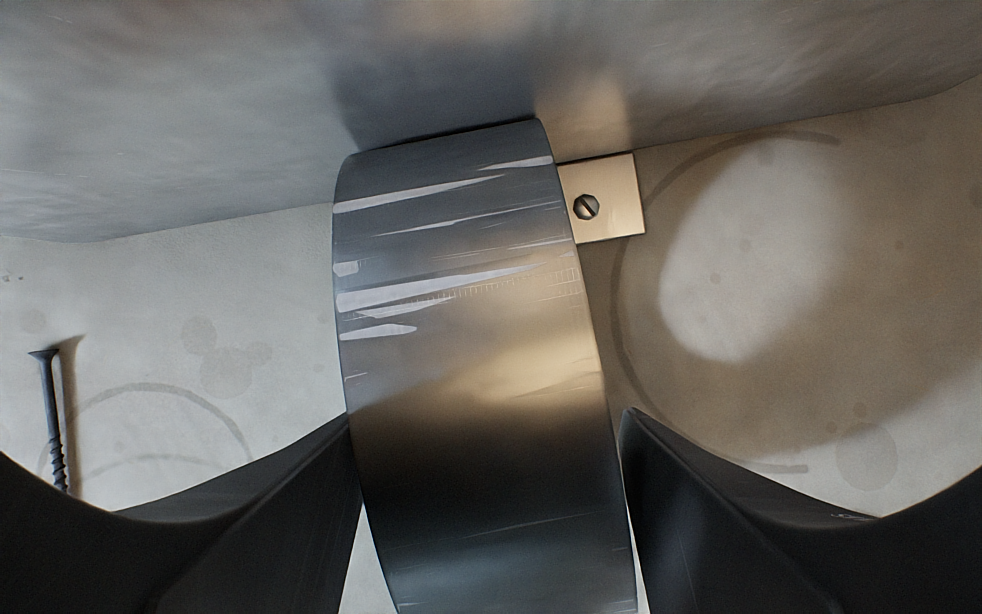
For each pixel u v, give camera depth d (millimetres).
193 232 269
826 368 260
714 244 262
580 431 133
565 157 251
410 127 179
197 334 269
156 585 68
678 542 115
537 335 134
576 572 143
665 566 123
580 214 259
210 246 269
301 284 268
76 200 199
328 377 267
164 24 104
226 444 269
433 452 134
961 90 259
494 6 117
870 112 260
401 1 109
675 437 127
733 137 262
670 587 120
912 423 259
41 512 51
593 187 261
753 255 262
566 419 133
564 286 136
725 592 94
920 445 259
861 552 63
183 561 73
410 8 112
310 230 268
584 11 125
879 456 260
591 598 148
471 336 135
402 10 112
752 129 262
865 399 260
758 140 262
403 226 146
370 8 110
